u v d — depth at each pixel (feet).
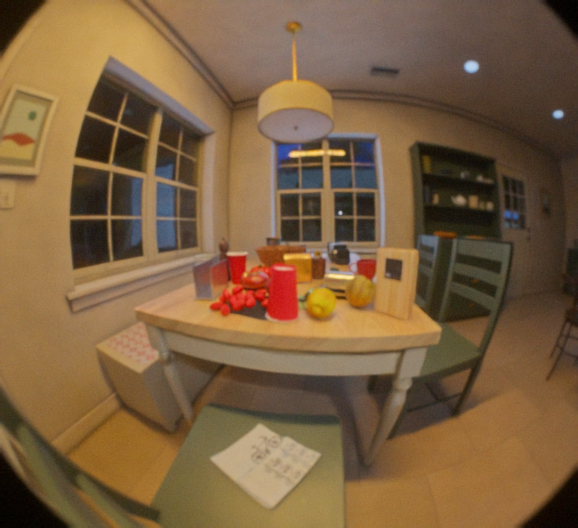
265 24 2.880
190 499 0.494
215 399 3.058
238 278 2.667
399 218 6.672
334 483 0.756
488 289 5.026
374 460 1.682
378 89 5.711
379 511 0.809
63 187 1.530
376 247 7.401
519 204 5.485
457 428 1.719
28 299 0.945
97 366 1.967
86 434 1.067
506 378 2.190
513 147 5.065
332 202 7.456
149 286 3.663
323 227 7.625
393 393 1.443
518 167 5.140
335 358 1.472
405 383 1.363
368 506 0.930
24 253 0.932
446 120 5.724
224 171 7.084
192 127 5.351
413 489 0.985
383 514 0.745
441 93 4.843
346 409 2.866
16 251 0.789
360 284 1.708
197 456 0.914
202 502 0.499
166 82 3.161
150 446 1.572
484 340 1.842
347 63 4.501
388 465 1.528
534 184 5.016
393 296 1.537
